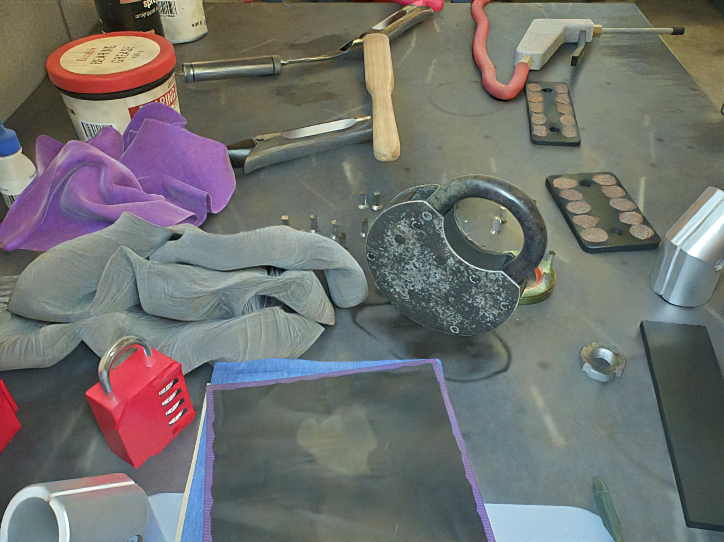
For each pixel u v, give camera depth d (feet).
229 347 1.238
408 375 1.295
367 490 1.102
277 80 2.379
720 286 1.501
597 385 1.287
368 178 1.870
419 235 1.266
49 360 1.287
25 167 1.704
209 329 1.255
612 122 2.102
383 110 1.919
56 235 1.676
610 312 1.442
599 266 1.561
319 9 2.942
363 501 1.086
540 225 1.147
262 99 2.263
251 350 1.263
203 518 1.066
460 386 1.290
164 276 1.261
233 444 1.181
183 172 1.799
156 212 1.593
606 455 1.166
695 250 1.363
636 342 1.373
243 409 1.239
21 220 1.661
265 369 1.294
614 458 1.161
